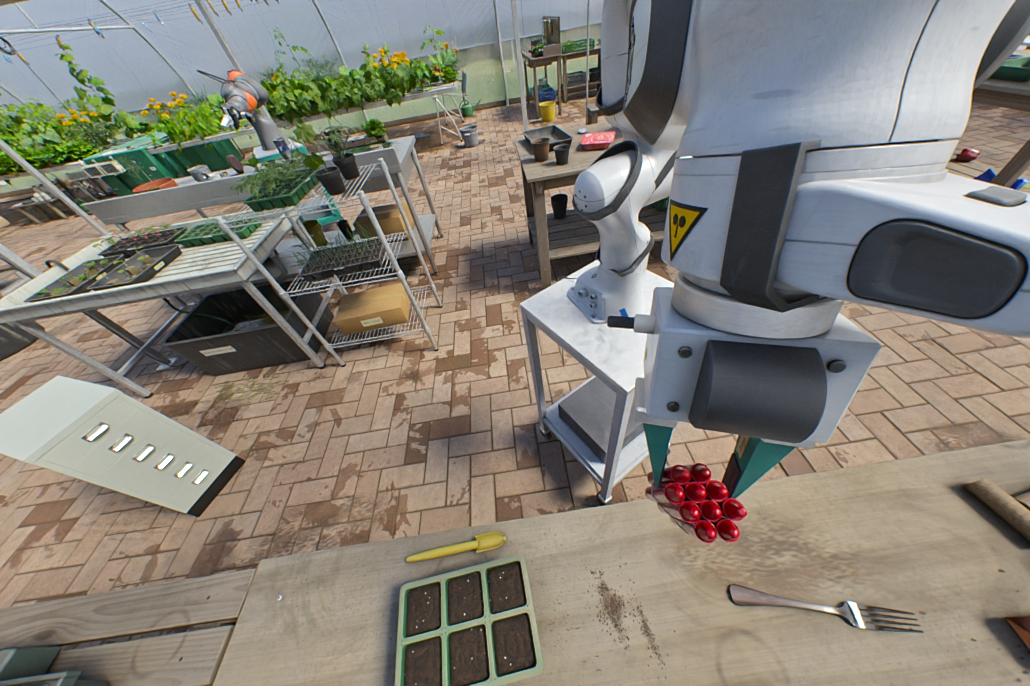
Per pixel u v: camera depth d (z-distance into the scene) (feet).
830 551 1.510
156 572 4.461
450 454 5.089
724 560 1.538
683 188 0.446
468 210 11.295
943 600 1.352
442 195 12.566
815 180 0.335
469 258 9.075
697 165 0.413
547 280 7.336
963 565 1.418
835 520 1.588
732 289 0.415
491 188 12.400
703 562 1.544
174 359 7.645
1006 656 1.229
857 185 0.315
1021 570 1.383
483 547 1.690
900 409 4.649
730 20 0.343
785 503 1.665
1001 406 4.493
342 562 1.747
